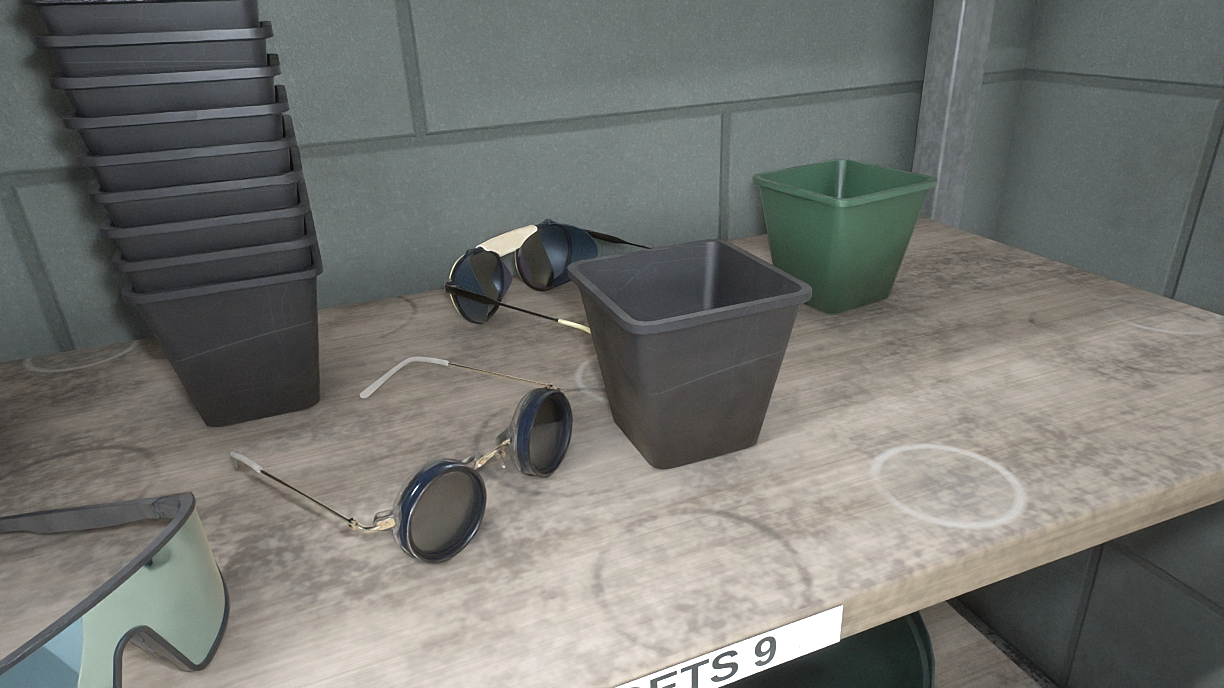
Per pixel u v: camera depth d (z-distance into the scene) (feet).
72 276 1.716
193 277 1.242
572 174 2.057
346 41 1.742
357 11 1.728
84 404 1.489
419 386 1.500
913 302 1.781
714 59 2.087
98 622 0.754
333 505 1.165
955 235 2.206
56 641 0.722
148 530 1.131
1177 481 1.147
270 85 1.188
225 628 0.944
